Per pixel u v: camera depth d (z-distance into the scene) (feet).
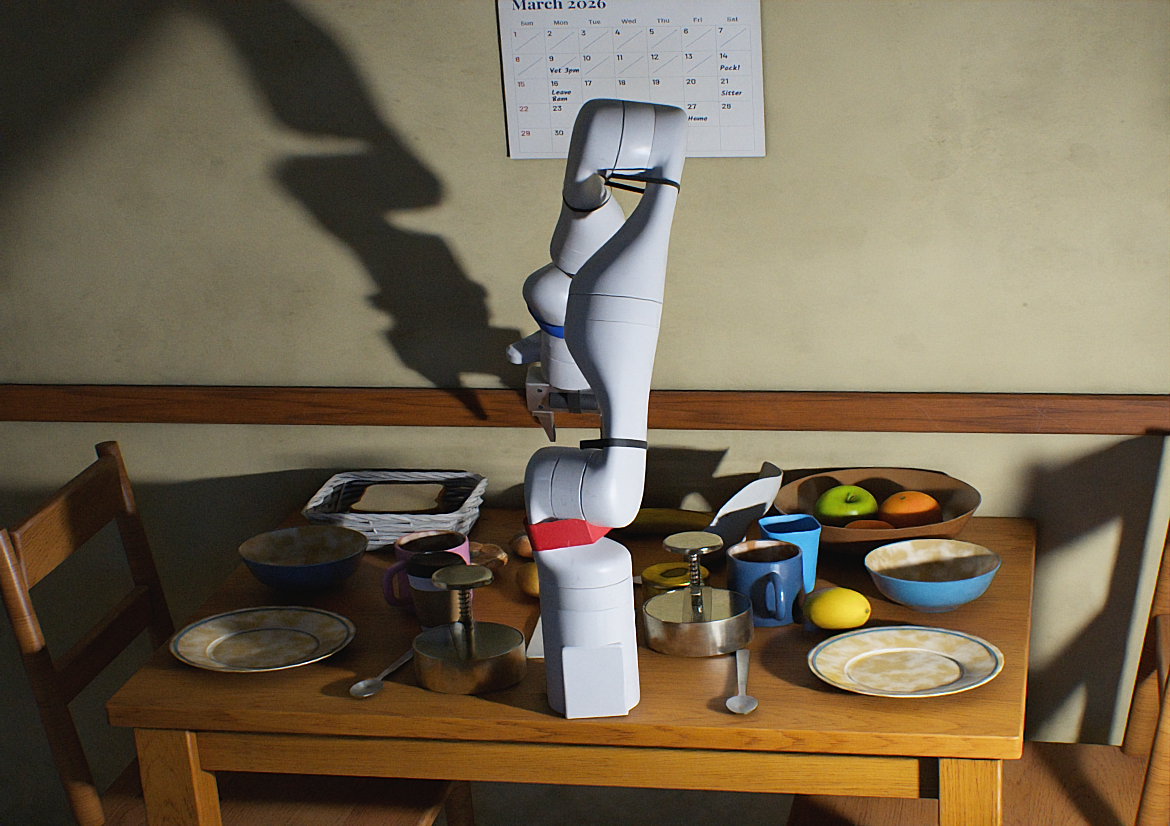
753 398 9.726
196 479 10.389
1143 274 9.291
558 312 8.666
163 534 10.527
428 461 10.157
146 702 8.278
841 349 9.632
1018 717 7.849
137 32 9.625
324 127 9.645
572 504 7.685
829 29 9.129
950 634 8.433
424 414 10.015
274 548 9.442
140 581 9.912
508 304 9.808
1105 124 9.087
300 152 9.706
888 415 9.653
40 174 9.947
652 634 8.517
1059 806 8.984
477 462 10.118
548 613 7.909
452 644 8.323
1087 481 9.670
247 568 9.561
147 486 10.446
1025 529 9.621
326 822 9.116
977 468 9.731
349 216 9.778
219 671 8.524
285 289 9.958
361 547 9.332
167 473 10.402
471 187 9.636
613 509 7.666
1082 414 9.506
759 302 9.614
